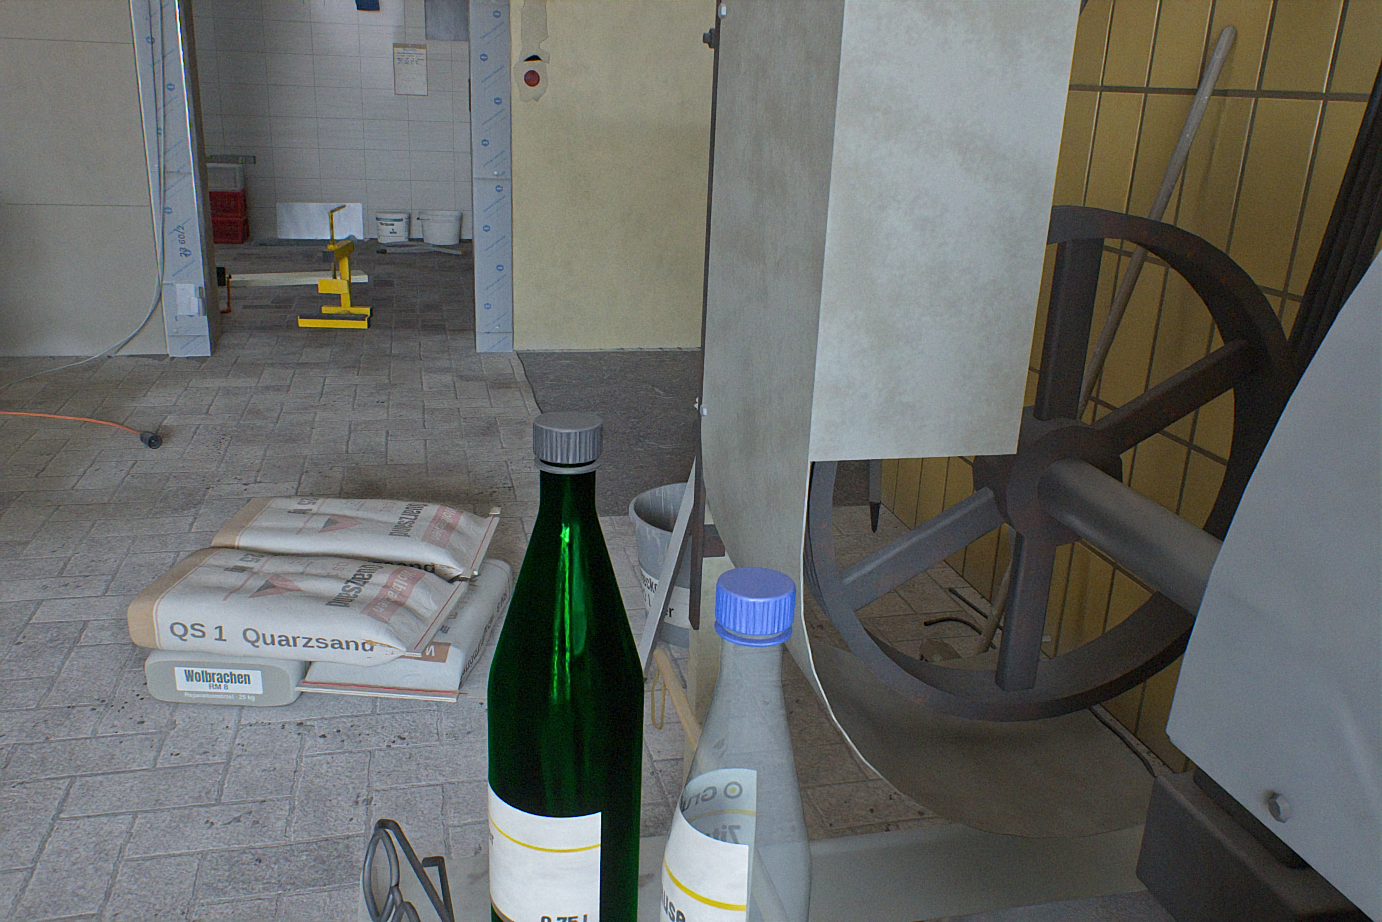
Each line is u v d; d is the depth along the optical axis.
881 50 0.894
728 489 1.270
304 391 4.267
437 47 7.782
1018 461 1.207
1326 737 0.365
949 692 1.291
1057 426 1.211
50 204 4.430
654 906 0.656
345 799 1.916
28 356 4.588
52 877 1.707
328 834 1.827
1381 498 0.360
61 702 2.166
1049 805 1.259
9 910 1.638
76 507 3.093
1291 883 0.713
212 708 2.167
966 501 1.256
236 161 7.515
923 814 1.941
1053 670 1.378
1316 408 0.392
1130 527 1.073
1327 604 0.371
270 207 7.870
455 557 2.411
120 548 2.849
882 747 1.244
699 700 1.547
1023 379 1.018
